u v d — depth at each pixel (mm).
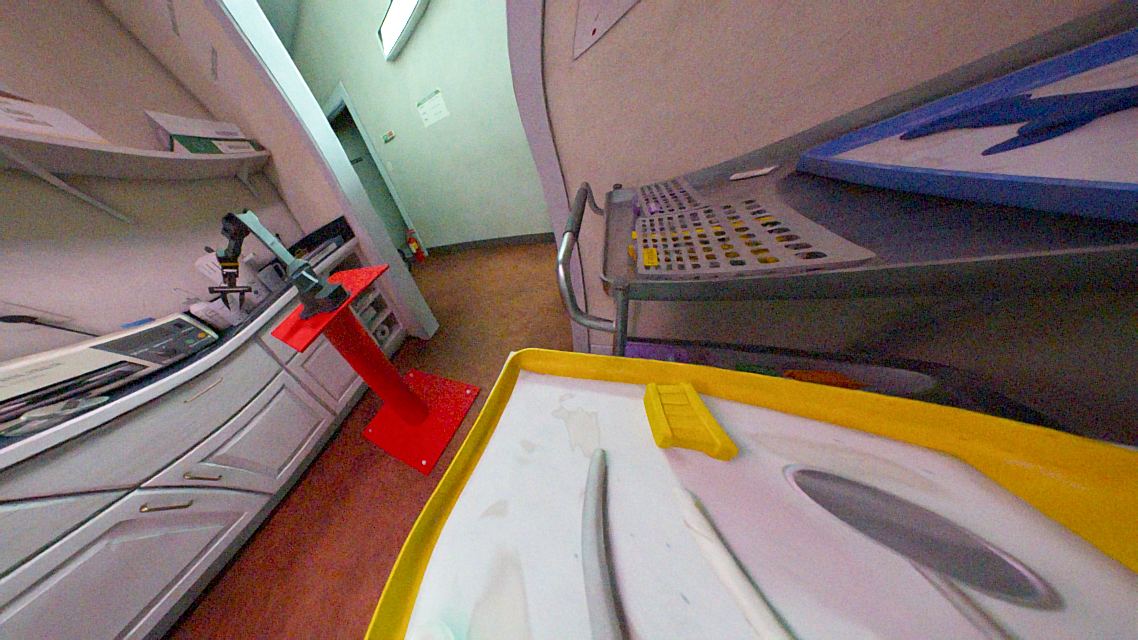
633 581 124
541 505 157
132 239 1139
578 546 135
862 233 281
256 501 1047
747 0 459
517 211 2249
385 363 1093
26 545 778
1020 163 293
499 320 1722
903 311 640
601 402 202
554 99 587
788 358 652
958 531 119
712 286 257
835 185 350
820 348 731
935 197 293
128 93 1185
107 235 1111
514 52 557
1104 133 294
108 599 871
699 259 281
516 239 2465
